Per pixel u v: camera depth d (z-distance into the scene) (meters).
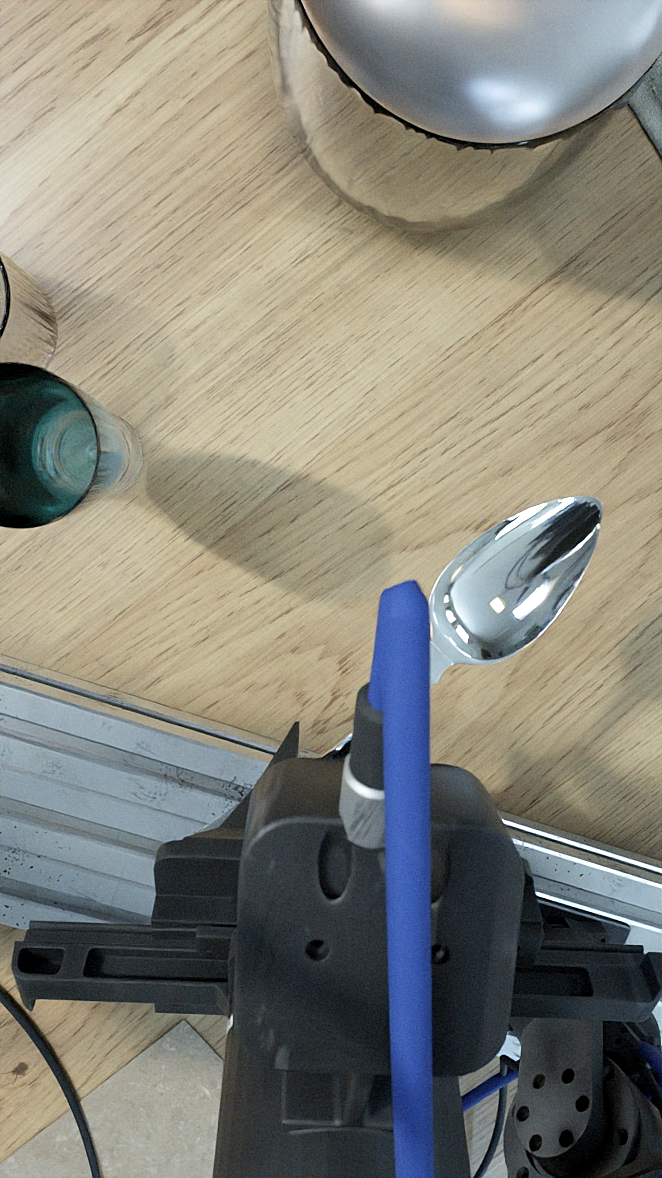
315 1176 0.149
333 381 0.400
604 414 0.415
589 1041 0.313
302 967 0.128
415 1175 0.128
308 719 0.426
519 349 0.406
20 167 0.372
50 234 0.378
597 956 0.213
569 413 0.413
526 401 0.410
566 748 0.442
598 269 0.403
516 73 0.249
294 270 0.390
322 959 0.128
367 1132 0.155
